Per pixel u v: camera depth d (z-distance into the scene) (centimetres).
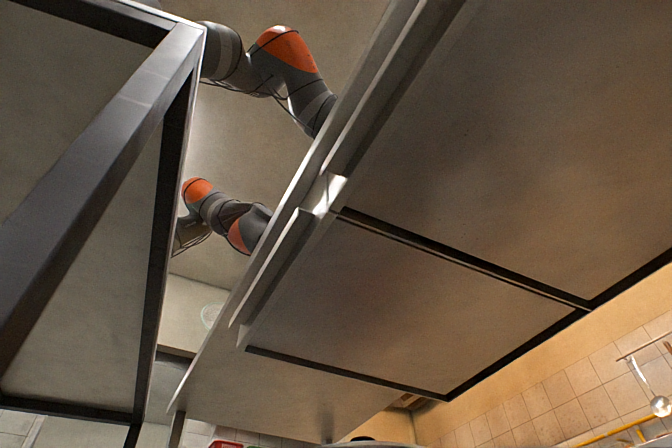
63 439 575.7
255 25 246.1
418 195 63.0
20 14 52.3
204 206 144.5
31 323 22.7
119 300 92.4
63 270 25.4
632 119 54.2
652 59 48.9
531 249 70.9
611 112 53.5
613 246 70.3
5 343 20.2
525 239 69.2
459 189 62.1
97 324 98.9
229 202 139.9
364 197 63.3
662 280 245.5
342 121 70.0
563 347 288.7
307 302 81.3
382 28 60.1
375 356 95.1
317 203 70.4
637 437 230.2
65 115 61.7
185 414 147.8
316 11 240.7
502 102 52.7
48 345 105.4
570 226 67.2
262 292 83.7
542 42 47.7
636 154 57.8
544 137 56.1
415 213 65.4
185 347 355.1
